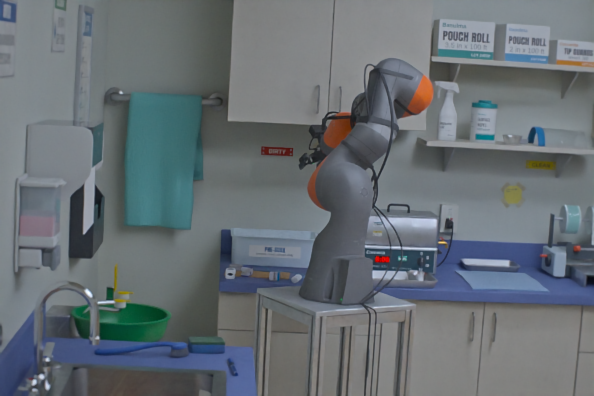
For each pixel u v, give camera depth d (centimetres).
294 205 484.0
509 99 484.3
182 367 301.9
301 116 447.8
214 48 475.0
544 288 439.3
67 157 291.1
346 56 446.3
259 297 393.3
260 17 442.8
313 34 444.7
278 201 483.4
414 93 388.7
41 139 290.2
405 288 428.3
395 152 484.0
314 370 364.1
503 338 435.9
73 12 364.8
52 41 323.1
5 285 270.4
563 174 489.2
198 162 476.7
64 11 342.9
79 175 291.7
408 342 382.3
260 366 394.0
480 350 436.8
